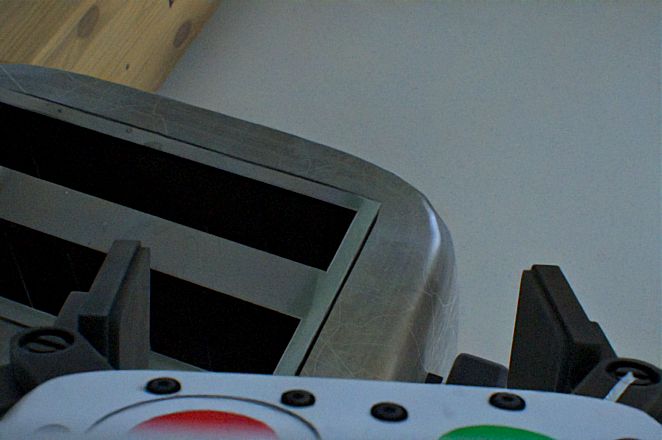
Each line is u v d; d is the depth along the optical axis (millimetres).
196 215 472
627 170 698
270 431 140
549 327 201
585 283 639
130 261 210
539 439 144
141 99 469
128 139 452
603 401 162
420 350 401
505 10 803
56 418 144
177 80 755
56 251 427
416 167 700
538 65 764
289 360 381
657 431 153
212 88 750
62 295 452
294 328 399
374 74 758
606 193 685
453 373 411
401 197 431
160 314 431
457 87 749
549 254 654
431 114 732
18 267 444
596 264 649
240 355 430
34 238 426
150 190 472
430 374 414
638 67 762
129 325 201
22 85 474
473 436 143
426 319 405
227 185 447
